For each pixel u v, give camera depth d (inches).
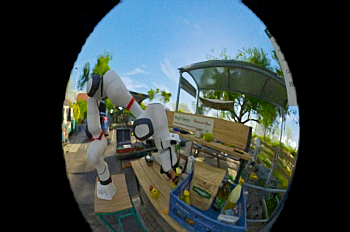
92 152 6.03
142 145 76.69
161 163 13.67
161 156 13.20
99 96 7.42
